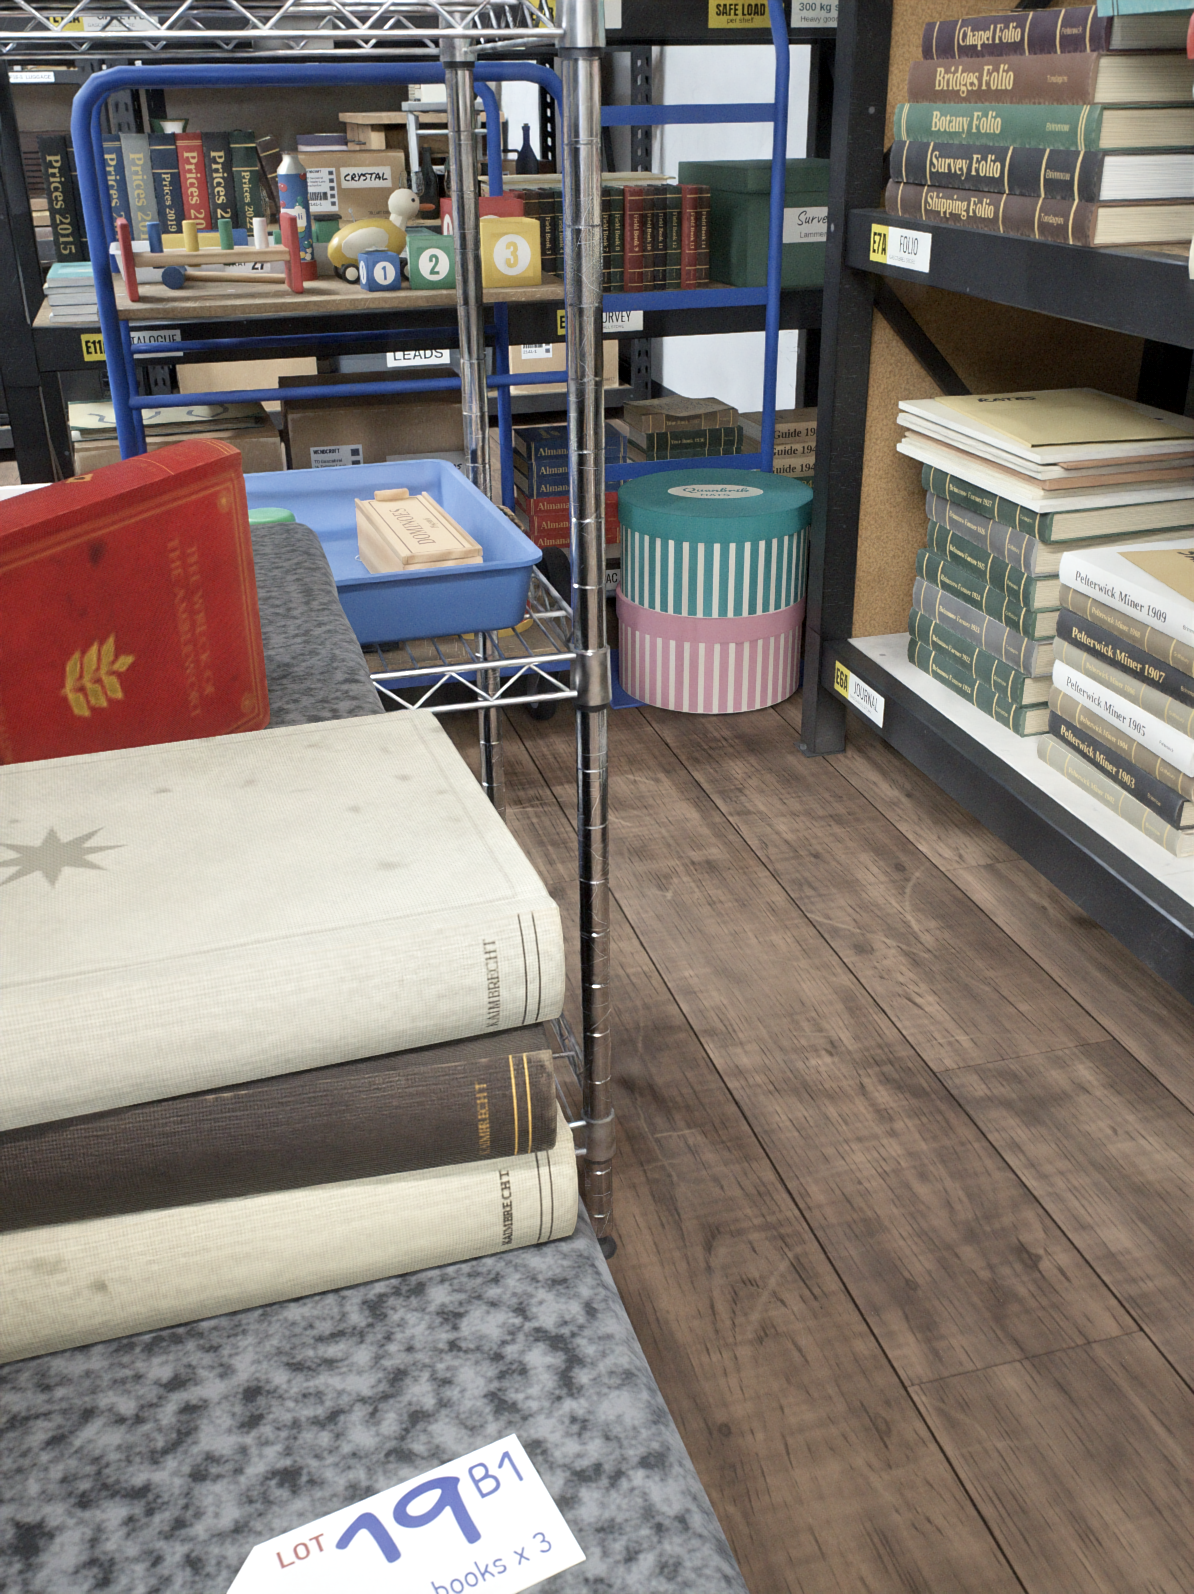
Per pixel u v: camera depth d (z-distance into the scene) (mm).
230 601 568
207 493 544
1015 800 1815
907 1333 1296
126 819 340
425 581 1121
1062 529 1858
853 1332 1298
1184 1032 1700
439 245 2173
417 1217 313
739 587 2475
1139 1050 1670
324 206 4707
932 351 2192
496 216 2311
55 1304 295
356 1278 319
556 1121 309
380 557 1238
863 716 2214
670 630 2521
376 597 1116
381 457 2919
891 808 2238
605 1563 260
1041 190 1595
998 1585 1078
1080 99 1511
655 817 2222
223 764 367
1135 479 1855
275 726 608
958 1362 1266
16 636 468
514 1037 310
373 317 2740
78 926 296
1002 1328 1300
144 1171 291
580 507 1075
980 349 2243
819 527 2271
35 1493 275
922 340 2180
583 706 1140
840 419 2178
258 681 595
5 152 2897
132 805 347
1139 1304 1323
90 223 1973
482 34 926
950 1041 1691
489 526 1269
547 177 3103
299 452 2877
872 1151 1518
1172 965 1548
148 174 2894
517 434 3134
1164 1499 1141
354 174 4693
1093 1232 1407
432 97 6914
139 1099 288
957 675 2099
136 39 879
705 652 2524
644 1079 1634
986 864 2075
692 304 2608
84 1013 275
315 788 354
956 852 2107
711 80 4147
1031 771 1874
